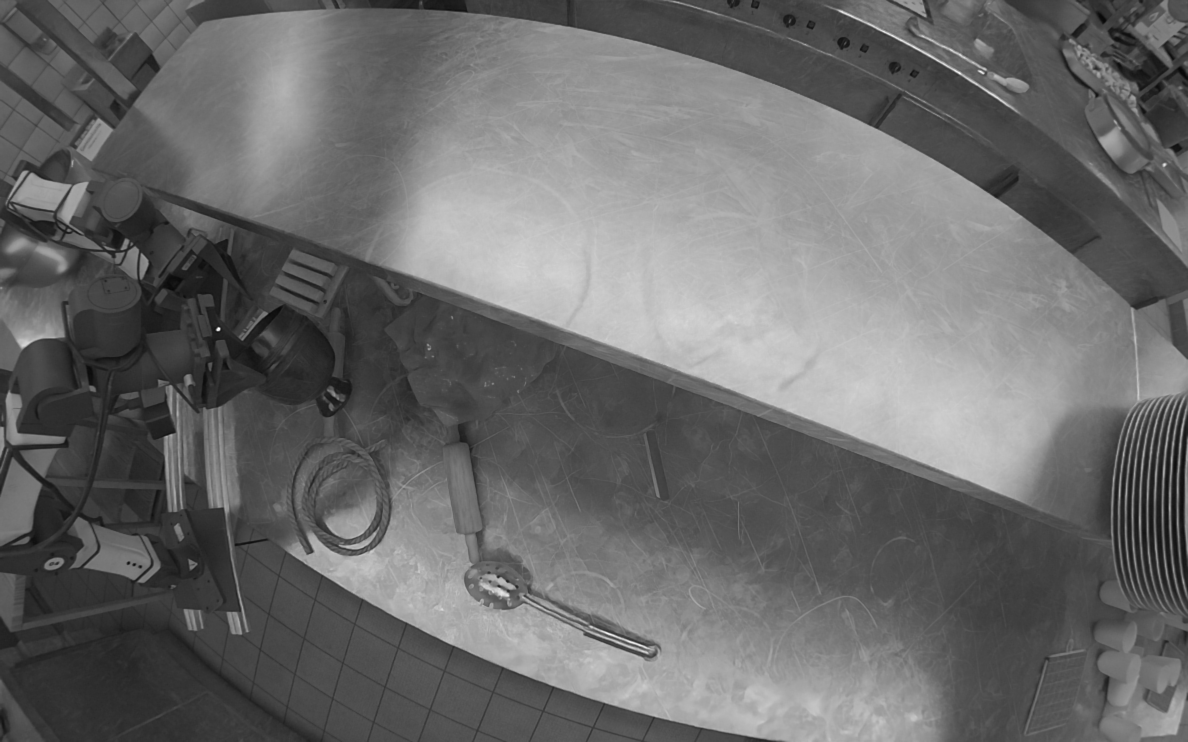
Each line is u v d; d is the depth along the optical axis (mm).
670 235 339
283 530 633
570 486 659
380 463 665
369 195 351
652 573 627
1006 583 596
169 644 1231
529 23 406
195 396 338
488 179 352
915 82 1012
